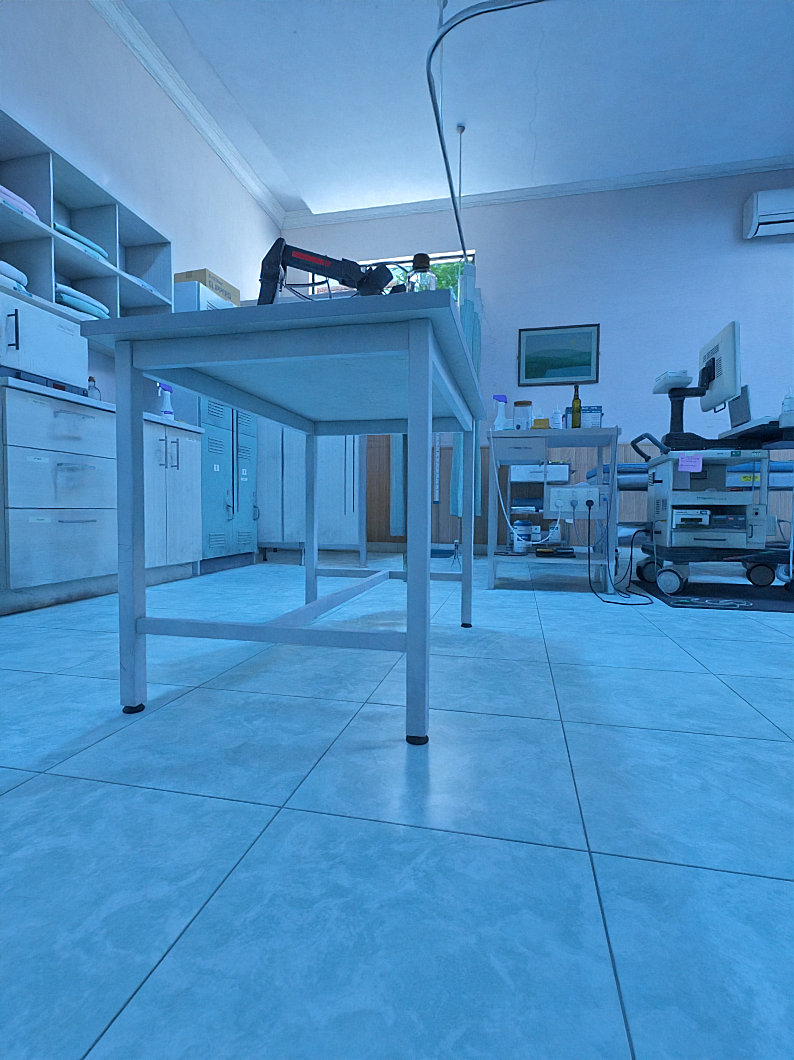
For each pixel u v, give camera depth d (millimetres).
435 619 1949
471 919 520
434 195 4211
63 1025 410
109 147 2974
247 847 627
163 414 2988
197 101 3625
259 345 948
